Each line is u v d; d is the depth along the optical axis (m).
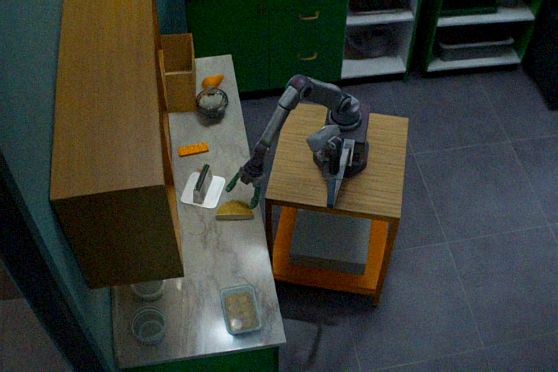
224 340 2.180
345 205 2.654
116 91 1.722
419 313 3.203
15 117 1.310
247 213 2.451
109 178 1.550
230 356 2.194
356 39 4.035
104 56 1.803
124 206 1.580
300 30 3.646
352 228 3.190
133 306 2.245
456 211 3.569
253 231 2.439
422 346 3.098
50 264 1.500
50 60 1.716
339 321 3.173
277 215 3.533
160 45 2.393
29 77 1.464
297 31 3.648
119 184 1.540
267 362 2.287
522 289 3.285
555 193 3.654
